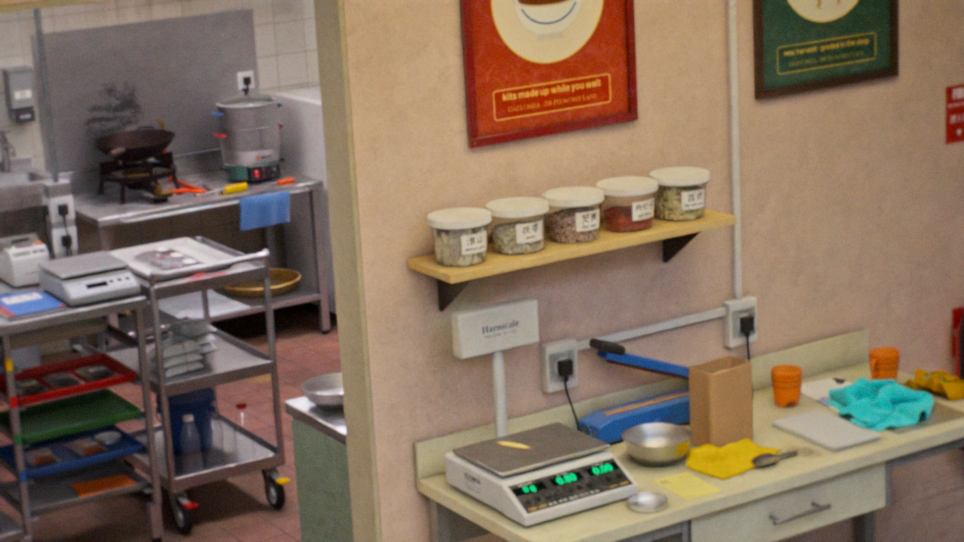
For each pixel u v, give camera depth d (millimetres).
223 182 8969
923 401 5055
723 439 4822
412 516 4767
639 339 5031
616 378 5015
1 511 6588
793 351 5292
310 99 9046
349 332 4648
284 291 9049
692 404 4837
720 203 5086
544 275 4836
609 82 4821
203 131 9185
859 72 5242
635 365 4909
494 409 4702
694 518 4532
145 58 8966
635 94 4856
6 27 8607
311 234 9208
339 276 4639
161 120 9012
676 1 4889
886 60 5285
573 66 4756
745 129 5082
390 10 4472
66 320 6319
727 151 5065
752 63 5053
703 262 5093
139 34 8929
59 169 8852
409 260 4607
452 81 4593
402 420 4699
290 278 9263
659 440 4834
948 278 5574
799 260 5266
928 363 5597
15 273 6634
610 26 4791
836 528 5529
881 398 4983
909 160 5408
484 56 4619
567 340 4884
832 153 5255
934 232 5510
